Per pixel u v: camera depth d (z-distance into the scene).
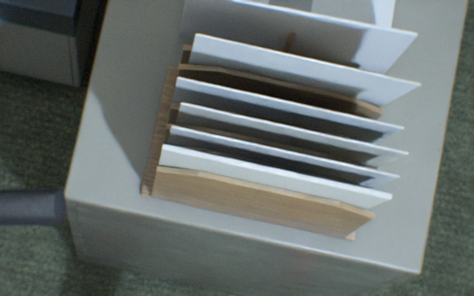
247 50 1.224
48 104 2.215
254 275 1.849
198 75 1.391
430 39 1.542
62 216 1.175
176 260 1.864
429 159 1.516
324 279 1.725
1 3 1.806
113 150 1.483
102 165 1.479
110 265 2.139
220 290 2.176
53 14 1.807
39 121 2.208
